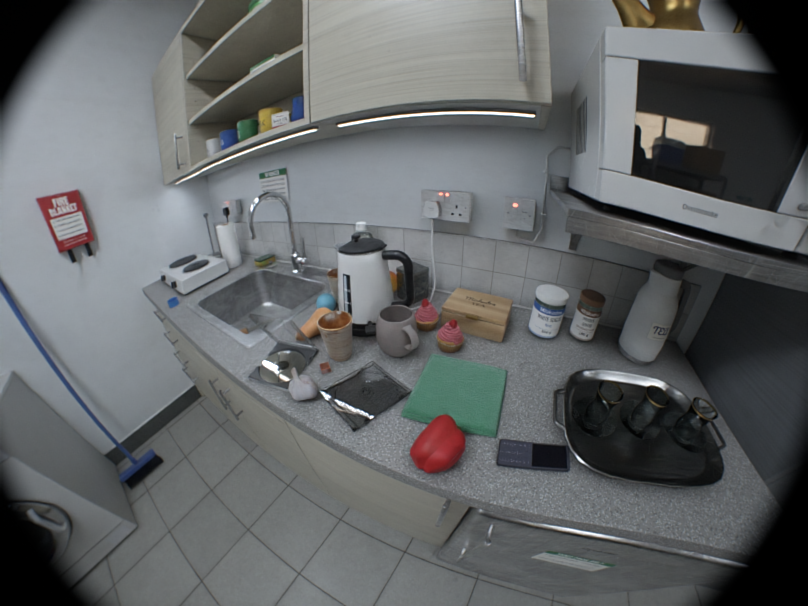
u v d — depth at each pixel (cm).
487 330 64.4
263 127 64.0
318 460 66.1
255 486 100.8
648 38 14.6
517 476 32.8
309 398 48.5
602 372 47.7
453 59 32.4
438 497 43.8
